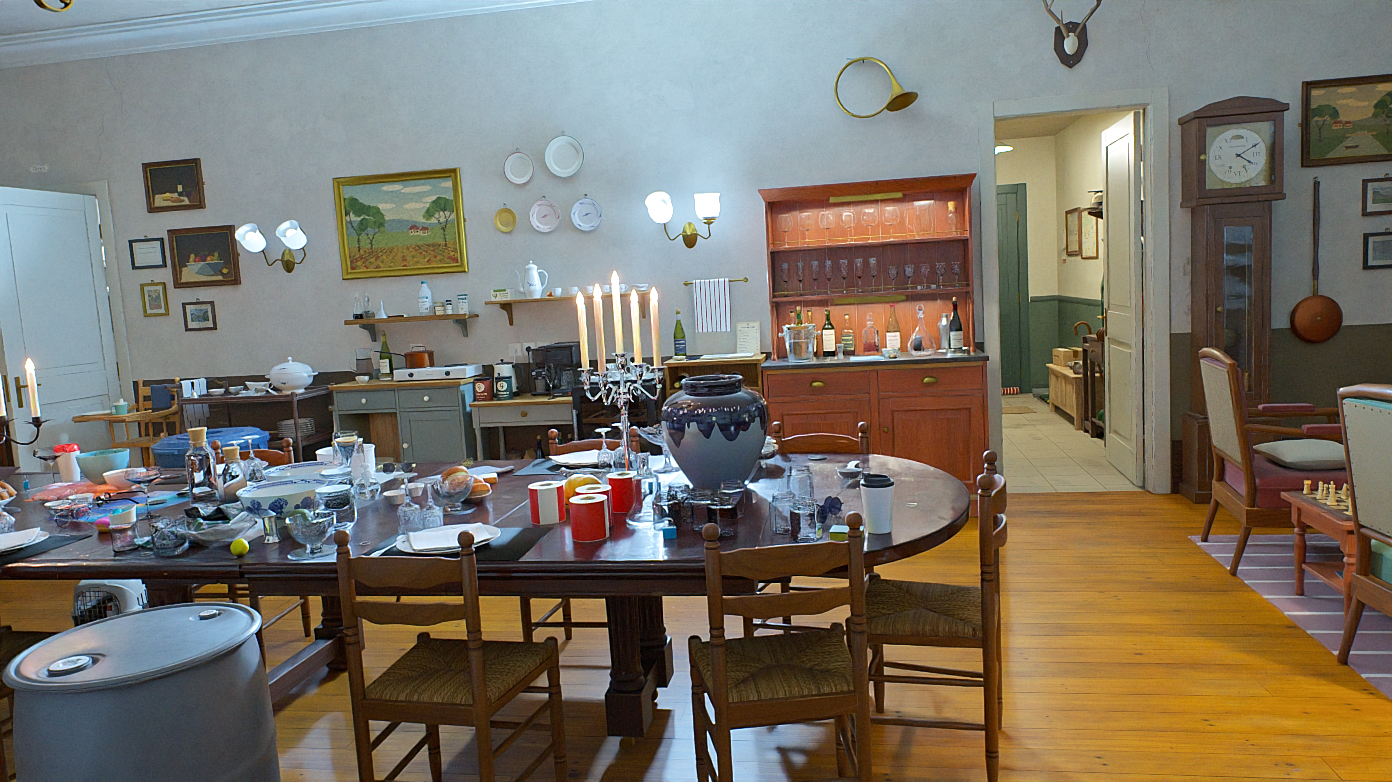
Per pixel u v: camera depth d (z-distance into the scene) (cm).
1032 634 357.1
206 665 188.8
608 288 589.7
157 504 323.9
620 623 276.3
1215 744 269.4
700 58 573.7
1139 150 552.5
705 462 286.1
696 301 584.9
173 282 649.6
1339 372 533.6
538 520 264.9
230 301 646.9
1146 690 305.4
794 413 541.2
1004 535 256.5
